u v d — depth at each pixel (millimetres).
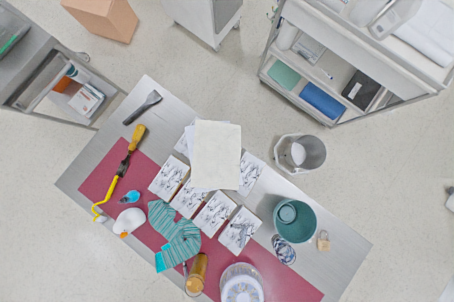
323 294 661
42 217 1551
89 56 1698
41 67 875
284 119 1646
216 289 661
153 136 717
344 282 666
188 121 724
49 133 1624
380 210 1569
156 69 1688
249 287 594
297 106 1658
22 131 1625
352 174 1598
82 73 1308
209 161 678
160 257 669
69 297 1489
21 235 1536
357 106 1141
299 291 661
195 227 671
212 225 653
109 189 672
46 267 1511
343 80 1162
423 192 1585
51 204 1563
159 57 1700
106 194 692
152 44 1713
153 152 711
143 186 696
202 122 692
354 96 1148
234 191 697
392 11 653
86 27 1641
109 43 1712
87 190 694
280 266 670
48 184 1579
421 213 1567
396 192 1584
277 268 669
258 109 1654
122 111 727
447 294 1502
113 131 718
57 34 1719
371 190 1585
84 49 1705
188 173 703
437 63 741
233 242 648
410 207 1572
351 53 836
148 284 1501
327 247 653
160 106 729
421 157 1616
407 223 1559
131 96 733
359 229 1552
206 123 691
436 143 1629
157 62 1695
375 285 1508
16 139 1618
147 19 1738
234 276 608
